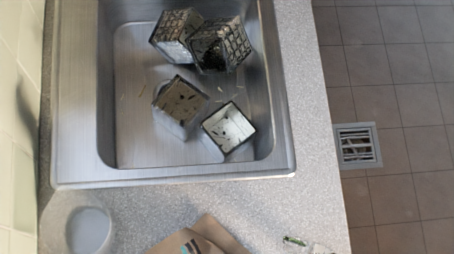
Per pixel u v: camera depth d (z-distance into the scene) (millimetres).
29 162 927
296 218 994
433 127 2081
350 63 2146
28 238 886
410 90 2129
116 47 1291
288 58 1109
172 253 902
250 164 1020
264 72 1110
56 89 1037
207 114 1252
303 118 1065
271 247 972
